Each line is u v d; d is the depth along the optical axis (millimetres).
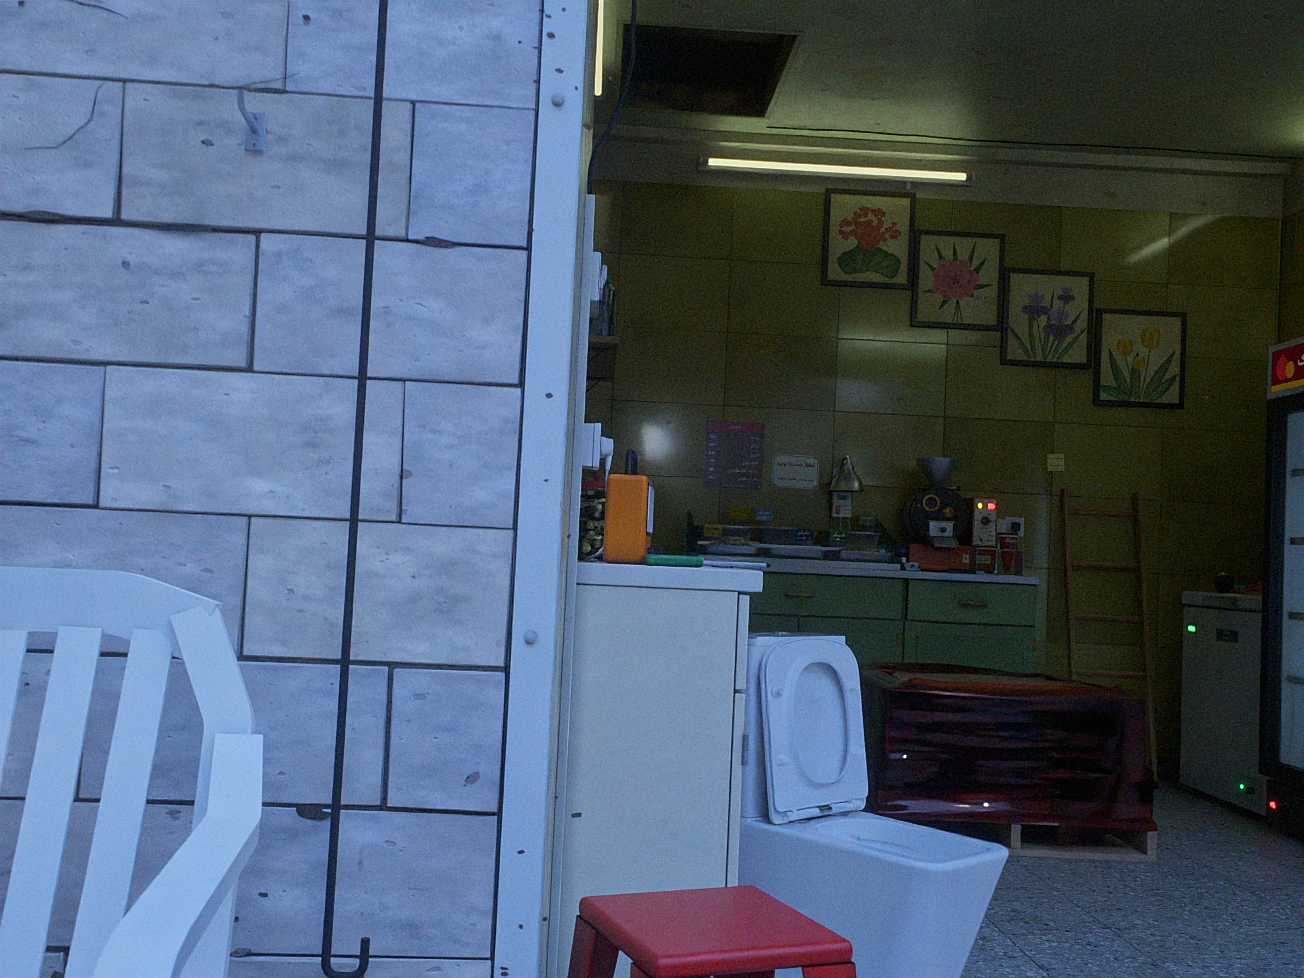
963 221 5622
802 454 5543
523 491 1389
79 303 1375
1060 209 5646
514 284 1397
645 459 5508
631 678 2001
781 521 5526
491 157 1401
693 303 5548
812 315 5572
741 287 5562
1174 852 4107
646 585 2005
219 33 1393
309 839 1361
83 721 1158
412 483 1382
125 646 1361
